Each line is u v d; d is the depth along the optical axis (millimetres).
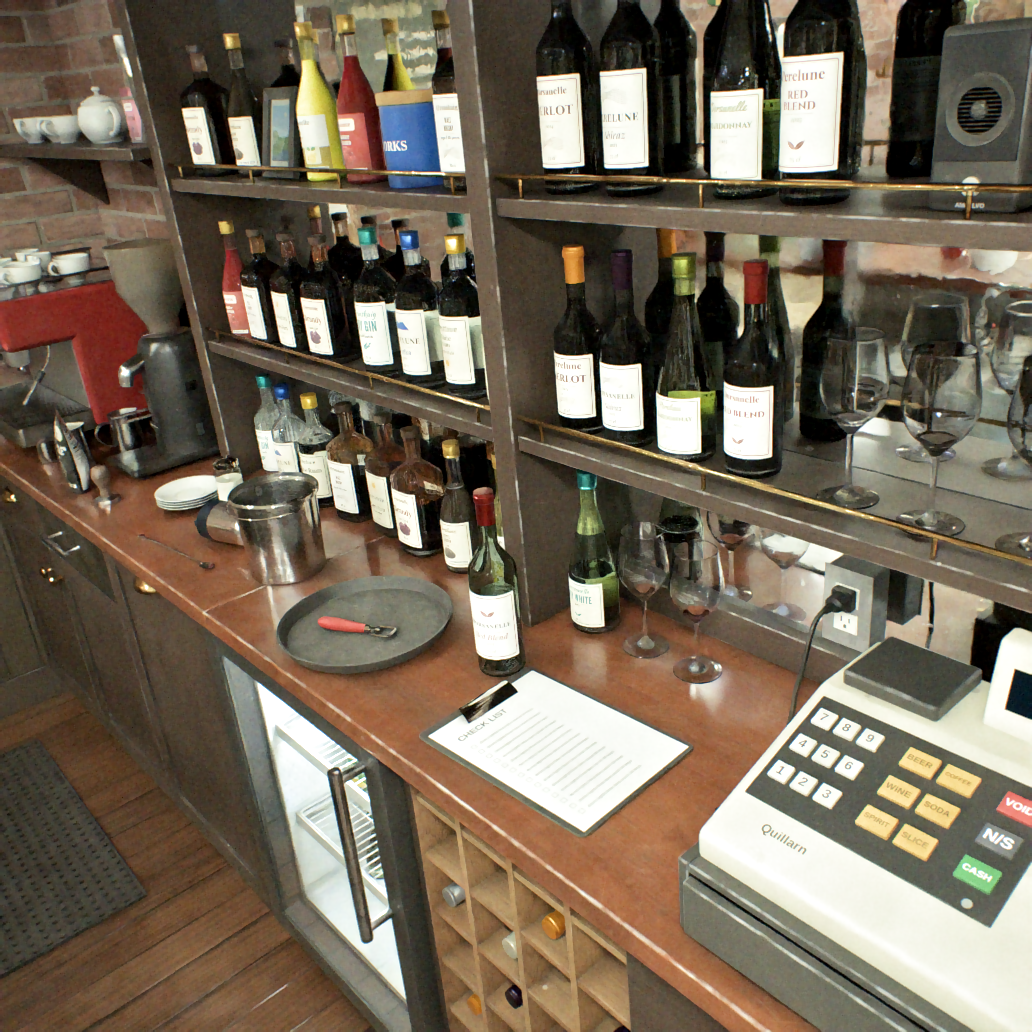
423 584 1801
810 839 978
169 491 2300
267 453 2356
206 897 2453
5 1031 2160
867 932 894
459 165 1469
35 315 2503
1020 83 880
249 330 2242
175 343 2447
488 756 1362
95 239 3058
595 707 1442
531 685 1507
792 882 950
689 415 1335
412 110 1537
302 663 1608
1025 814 927
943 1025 841
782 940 947
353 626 1686
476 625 1516
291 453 2249
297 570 1883
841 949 916
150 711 2494
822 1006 922
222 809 2326
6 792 2893
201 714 2191
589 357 1452
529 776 1316
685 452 1358
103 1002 2202
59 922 2420
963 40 903
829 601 1286
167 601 2068
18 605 3185
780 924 948
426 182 1581
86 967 2294
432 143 1563
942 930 875
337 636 1689
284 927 2189
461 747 1385
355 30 1645
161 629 2201
